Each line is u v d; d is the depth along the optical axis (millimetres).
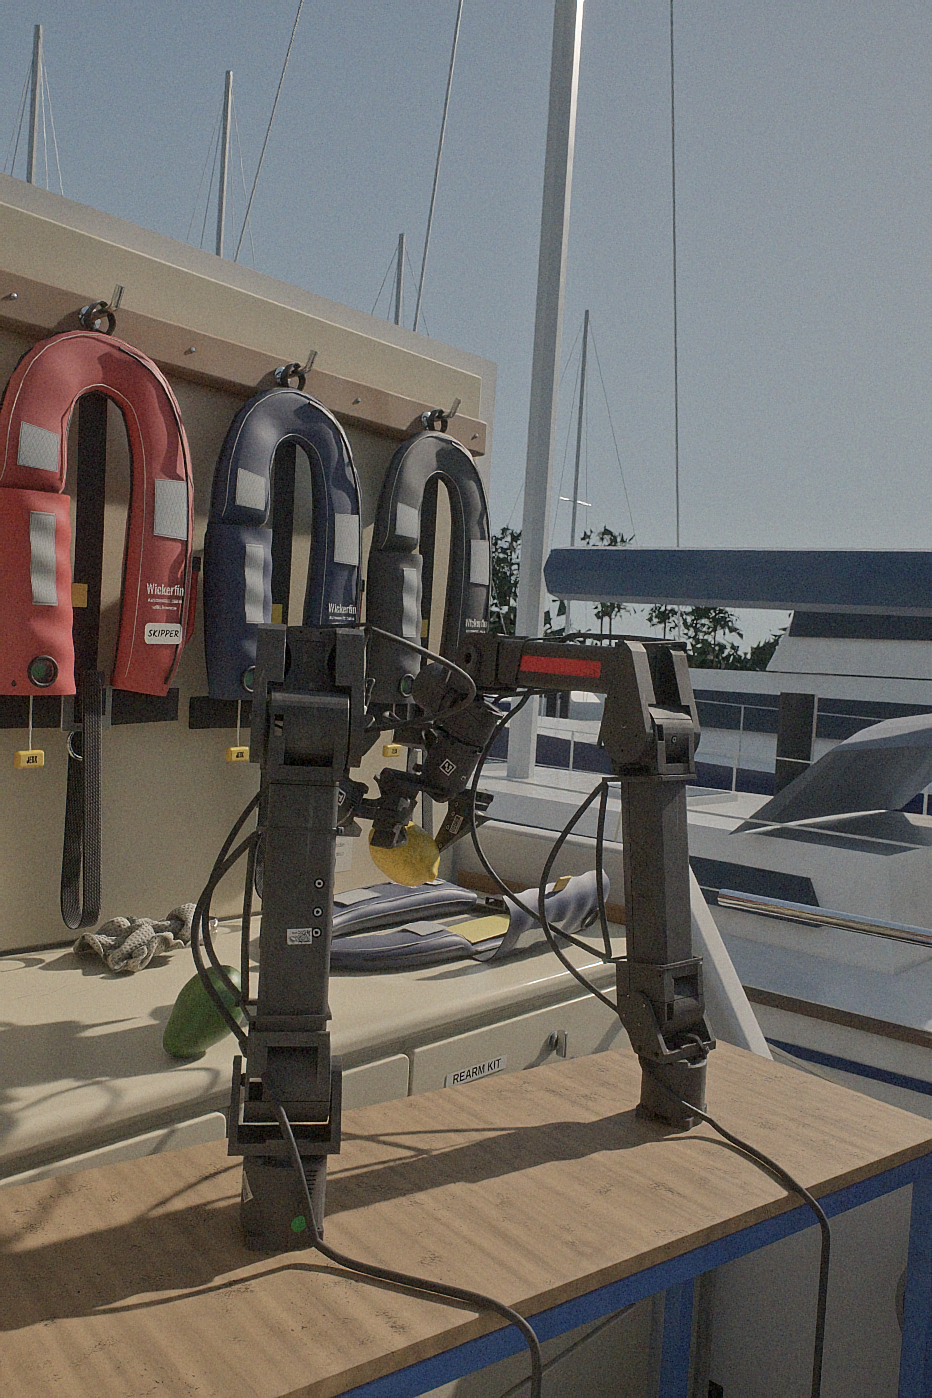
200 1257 778
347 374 1738
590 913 1594
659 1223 867
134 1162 915
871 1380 1510
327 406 1652
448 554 1938
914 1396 1090
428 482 1803
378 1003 1268
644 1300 1689
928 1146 1067
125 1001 1220
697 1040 1074
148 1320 702
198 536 1550
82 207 1413
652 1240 840
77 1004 1199
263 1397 636
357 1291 748
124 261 1439
